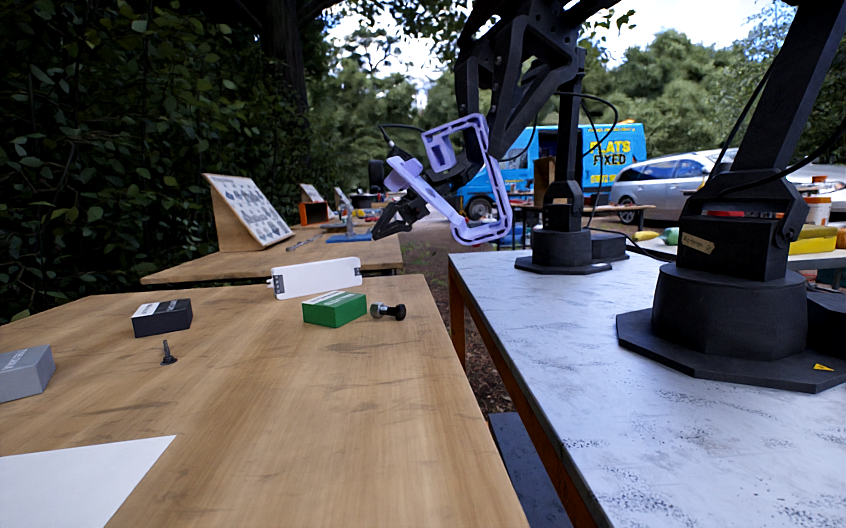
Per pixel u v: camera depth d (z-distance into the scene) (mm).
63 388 392
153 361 449
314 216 2529
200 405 347
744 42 13824
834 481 224
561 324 498
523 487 789
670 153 41369
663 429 278
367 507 225
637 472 238
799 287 352
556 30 229
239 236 1373
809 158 306
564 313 540
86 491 247
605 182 10559
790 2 412
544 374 368
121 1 1697
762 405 302
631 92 44997
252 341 497
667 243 1427
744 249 372
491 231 267
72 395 376
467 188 10335
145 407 348
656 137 39720
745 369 342
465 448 273
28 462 278
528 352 418
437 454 268
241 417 325
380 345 465
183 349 481
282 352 457
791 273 385
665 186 7140
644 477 234
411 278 818
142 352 477
